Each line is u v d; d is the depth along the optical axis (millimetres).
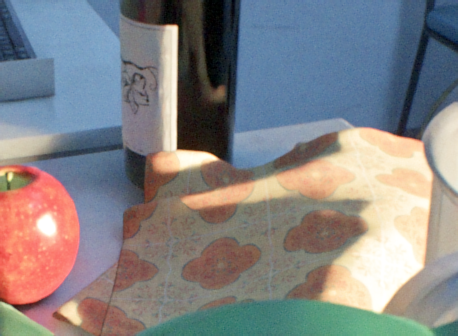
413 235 547
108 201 665
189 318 240
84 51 1369
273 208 588
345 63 2532
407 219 554
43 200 518
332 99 2578
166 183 638
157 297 550
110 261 595
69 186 687
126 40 624
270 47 2454
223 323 222
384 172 614
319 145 649
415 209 565
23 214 510
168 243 598
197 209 601
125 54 631
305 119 2589
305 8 2423
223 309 228
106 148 1160
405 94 2627
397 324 219
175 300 546
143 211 613
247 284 536
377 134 656
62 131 1127
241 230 584
